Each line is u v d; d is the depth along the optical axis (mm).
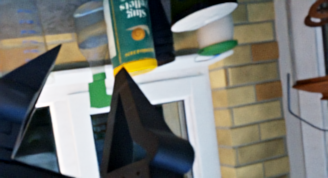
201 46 532
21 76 95
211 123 730
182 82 687
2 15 418
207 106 707
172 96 682
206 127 709
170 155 84
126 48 351
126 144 125
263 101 710
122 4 345
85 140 635
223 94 688
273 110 715
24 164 78
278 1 703
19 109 77
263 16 695
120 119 126
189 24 324
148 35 346
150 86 668
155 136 86
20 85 88
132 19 341
